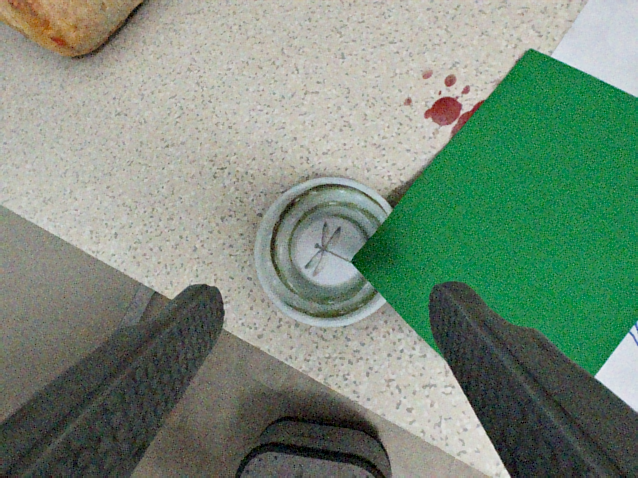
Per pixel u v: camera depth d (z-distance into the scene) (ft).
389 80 0.723
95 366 0.217
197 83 0.825
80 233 0.789
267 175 0.727
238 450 3.414
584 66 0.644
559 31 0.673
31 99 0.928
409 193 0.614
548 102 0.637
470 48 0.703
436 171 0.644
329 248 0.633
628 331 0.530
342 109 0.729
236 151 0.757
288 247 0.647
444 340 0.318
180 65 0.850
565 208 0.589
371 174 0.681
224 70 0.818
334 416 3.312
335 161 0.703
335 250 0.630
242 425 3.463
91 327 3.334
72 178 0.833
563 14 0.680
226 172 0.749
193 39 0.862
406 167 0.670
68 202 0.818
